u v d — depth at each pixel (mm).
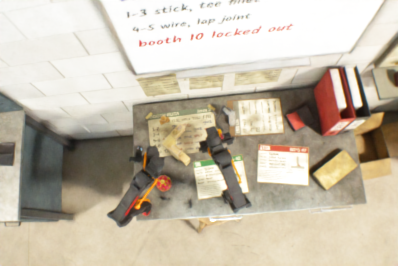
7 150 2124
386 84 1803
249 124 2050
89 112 2361
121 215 1580
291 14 1325
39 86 1914
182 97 2171
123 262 2681
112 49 1568
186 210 1978
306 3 1256
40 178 2445
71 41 1484
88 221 2821
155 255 2656
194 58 1657
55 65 1687
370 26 1399
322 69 1848
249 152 2009
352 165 1847
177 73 1766
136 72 1778
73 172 2963
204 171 2021
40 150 2489
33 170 2356
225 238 2603
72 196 2904
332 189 1867
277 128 2014
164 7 1264
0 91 1949
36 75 1780
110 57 1637
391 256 2342
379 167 2381
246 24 1389
